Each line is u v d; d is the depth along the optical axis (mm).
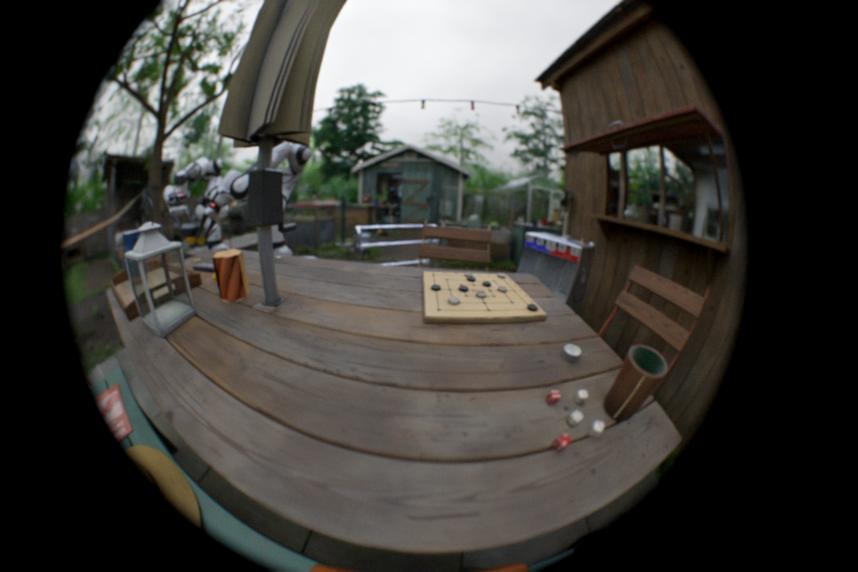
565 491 66
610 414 132
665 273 544
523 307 464
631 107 629
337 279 656
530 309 444
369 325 421
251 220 403
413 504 96
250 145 403
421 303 529
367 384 264
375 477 126
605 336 1020
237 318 365
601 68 756
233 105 280
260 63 299
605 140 674
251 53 260
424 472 134
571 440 121
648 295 669
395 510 88
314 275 675
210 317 337
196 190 6121
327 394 235
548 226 3349
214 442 99
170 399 111
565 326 386
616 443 86
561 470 95
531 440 151
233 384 200
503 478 112
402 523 74
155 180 1082
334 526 61
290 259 831
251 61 272
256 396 196
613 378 196
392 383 271
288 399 210
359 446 163
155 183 1091
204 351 236
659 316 334
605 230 1119
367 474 128
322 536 185
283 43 262
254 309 416
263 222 401
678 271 438
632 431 85
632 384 117
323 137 11250
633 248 852
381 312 477
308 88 351
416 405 231
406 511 88
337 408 214
